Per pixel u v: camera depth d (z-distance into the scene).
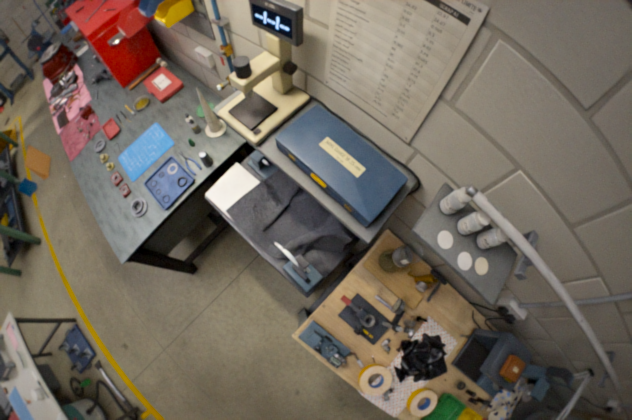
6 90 2.610
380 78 0.547
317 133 0.707
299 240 1.001
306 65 0.710
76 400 1.419
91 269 1.881
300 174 0.727
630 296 0.233
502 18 0.247
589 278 0.365
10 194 1.935
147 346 1.688
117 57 1.202
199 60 1.159
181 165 1.177
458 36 0.330
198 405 1.541
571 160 0.296
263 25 0.571
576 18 0.147
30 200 2.112
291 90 0.792
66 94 1.408
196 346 1.710
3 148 2.362
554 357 0.657
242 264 1.926
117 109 1.344
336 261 1.050
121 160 1.216
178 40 1.230
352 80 0.620
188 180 1.169
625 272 0.248
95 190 1.163
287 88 0.774
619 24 0.089
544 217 0.425
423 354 0.855
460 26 0.312
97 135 1.285
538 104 0.297
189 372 1.635
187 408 1.525
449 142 0.537
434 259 1.012
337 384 1.619
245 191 1.109
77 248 1.942
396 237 1.079
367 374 0.855
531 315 0.669
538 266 0.426
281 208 1.092
